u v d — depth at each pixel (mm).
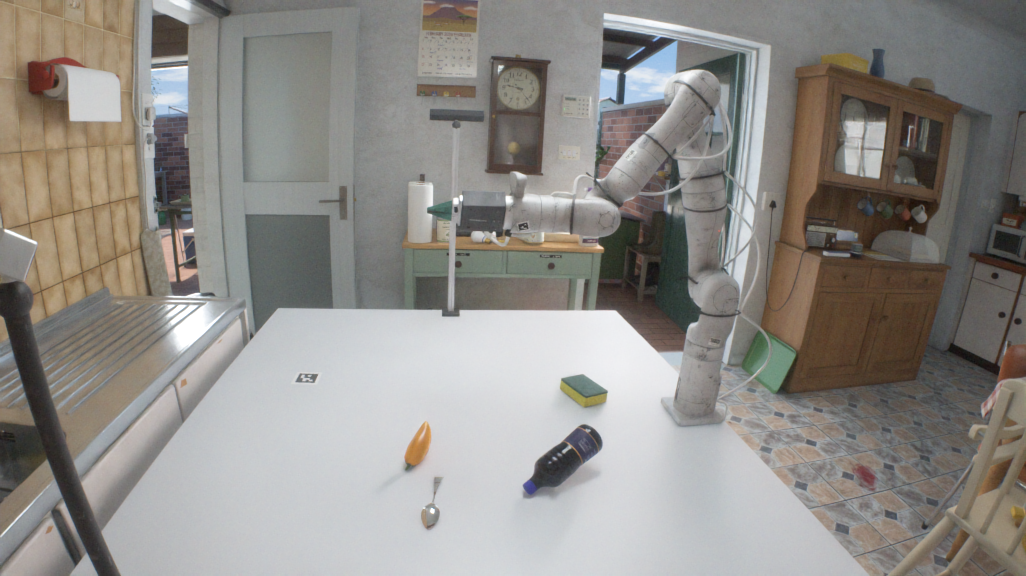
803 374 2698
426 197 2184
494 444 976
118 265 1483
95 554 305
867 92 2378
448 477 865
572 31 2397
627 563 674
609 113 5944
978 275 3117
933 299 2699
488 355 1392
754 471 890
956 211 3246
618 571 659
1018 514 804
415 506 783
